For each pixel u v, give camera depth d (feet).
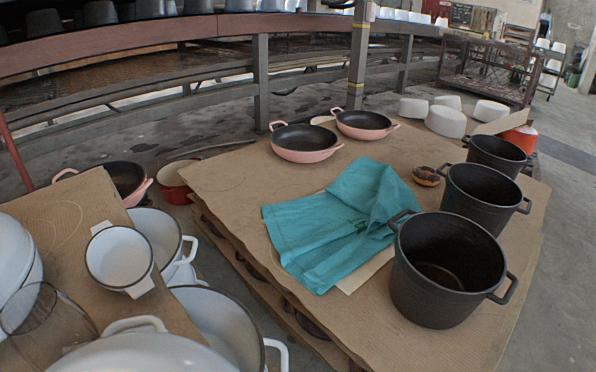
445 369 1.416
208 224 3.352
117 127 4.647
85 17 4.661
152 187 4.937
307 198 2.793
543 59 10.556
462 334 1.604
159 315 1.170
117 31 3.880
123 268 1.360
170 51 8.047
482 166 2.543
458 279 1.961
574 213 4.661
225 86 11.659
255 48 6.061
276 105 9.621
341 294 1.897
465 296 1.334
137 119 4.860
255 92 6.476
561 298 3.029
